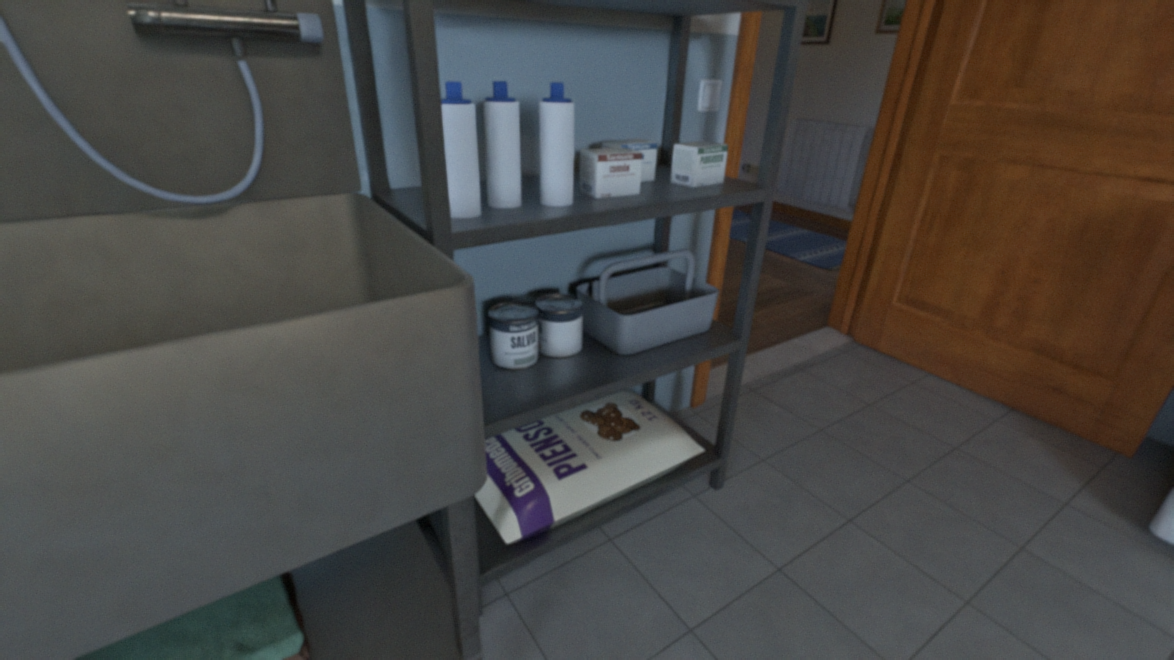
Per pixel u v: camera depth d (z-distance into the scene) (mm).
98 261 899
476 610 928
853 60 3987
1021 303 1952
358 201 1072
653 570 1355
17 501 486
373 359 621
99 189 876
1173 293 1634
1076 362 1867
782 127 1185
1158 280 1661
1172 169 1581
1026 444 1864
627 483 1367
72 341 919
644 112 1417
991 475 1715
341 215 1078
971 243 2040
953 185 2046
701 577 1341
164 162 908
